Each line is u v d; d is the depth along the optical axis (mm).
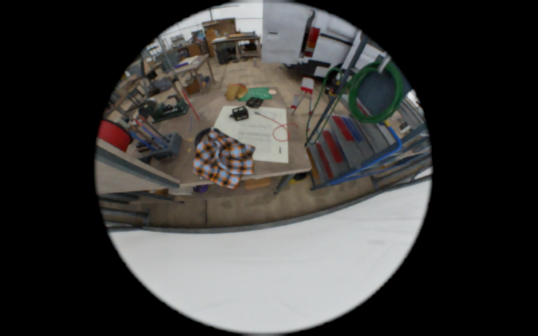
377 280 111
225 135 480
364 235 334
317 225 769
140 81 3517
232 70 2862
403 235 197
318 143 1244
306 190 1300
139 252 341
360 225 454
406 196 539
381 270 129
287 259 341
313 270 234
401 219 289
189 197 1027
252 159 439
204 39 3061
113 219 931
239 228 1015
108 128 142
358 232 387
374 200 952
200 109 597
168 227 1005
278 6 868
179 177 408
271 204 1224
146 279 170
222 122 541
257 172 429
